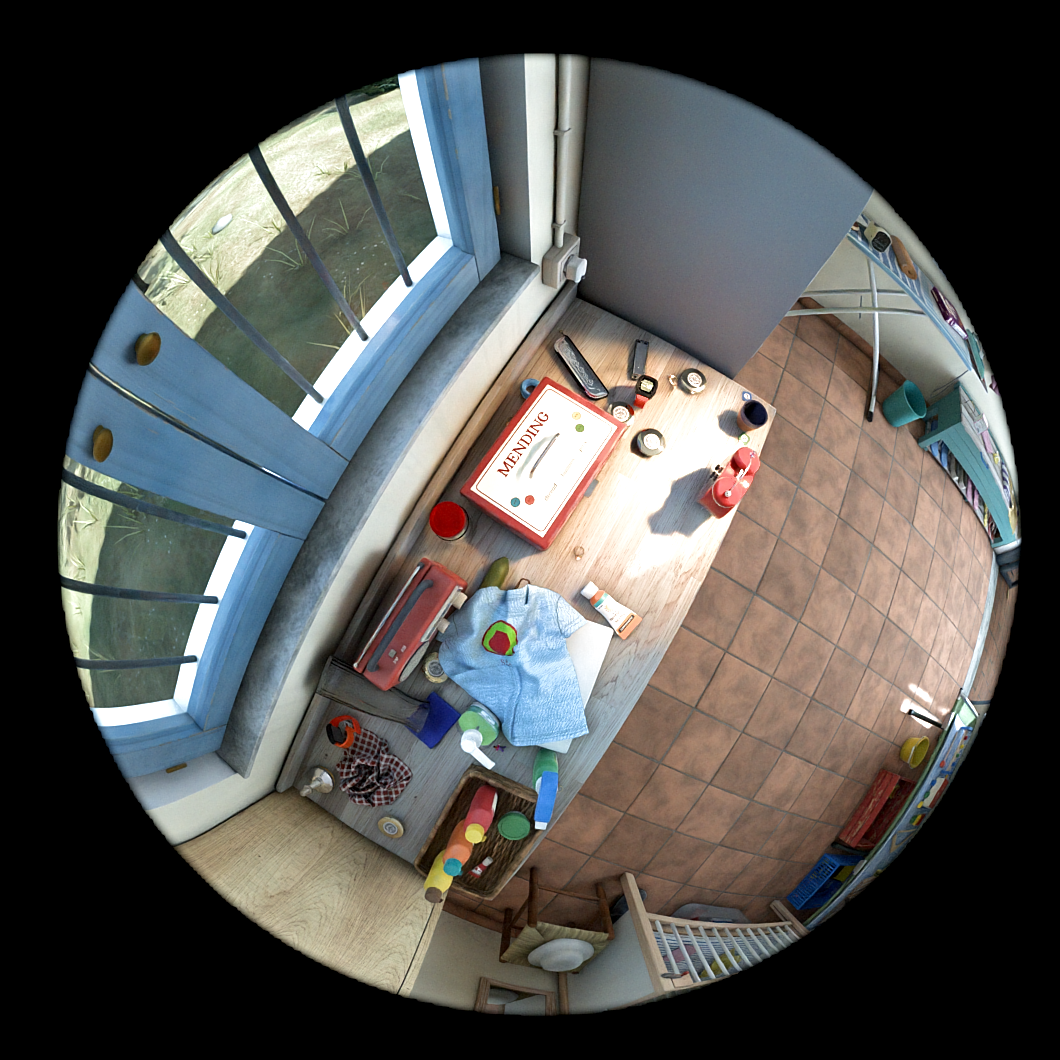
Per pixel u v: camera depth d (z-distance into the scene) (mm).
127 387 194
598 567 863
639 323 942
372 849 767
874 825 1428
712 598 1645
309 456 504
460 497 883
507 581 861
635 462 891
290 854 579
